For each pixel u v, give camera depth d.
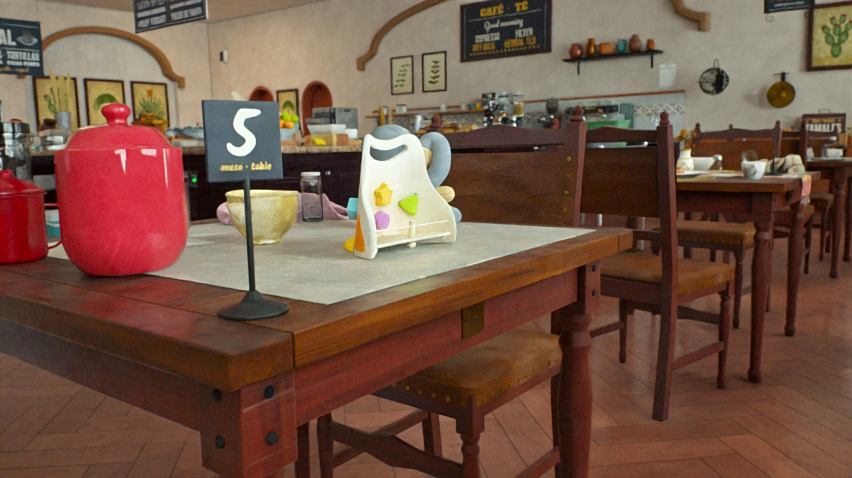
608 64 9.612
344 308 0.684
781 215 4.267
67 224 0.858
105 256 0.855
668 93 9.151
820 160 4.466
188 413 0.692
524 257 0.967
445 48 11.218
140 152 0.851
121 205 0.846
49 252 1.101
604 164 2.303
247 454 0.623
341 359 0.735
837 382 2.544
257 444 0.631
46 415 2.398
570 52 9.711
